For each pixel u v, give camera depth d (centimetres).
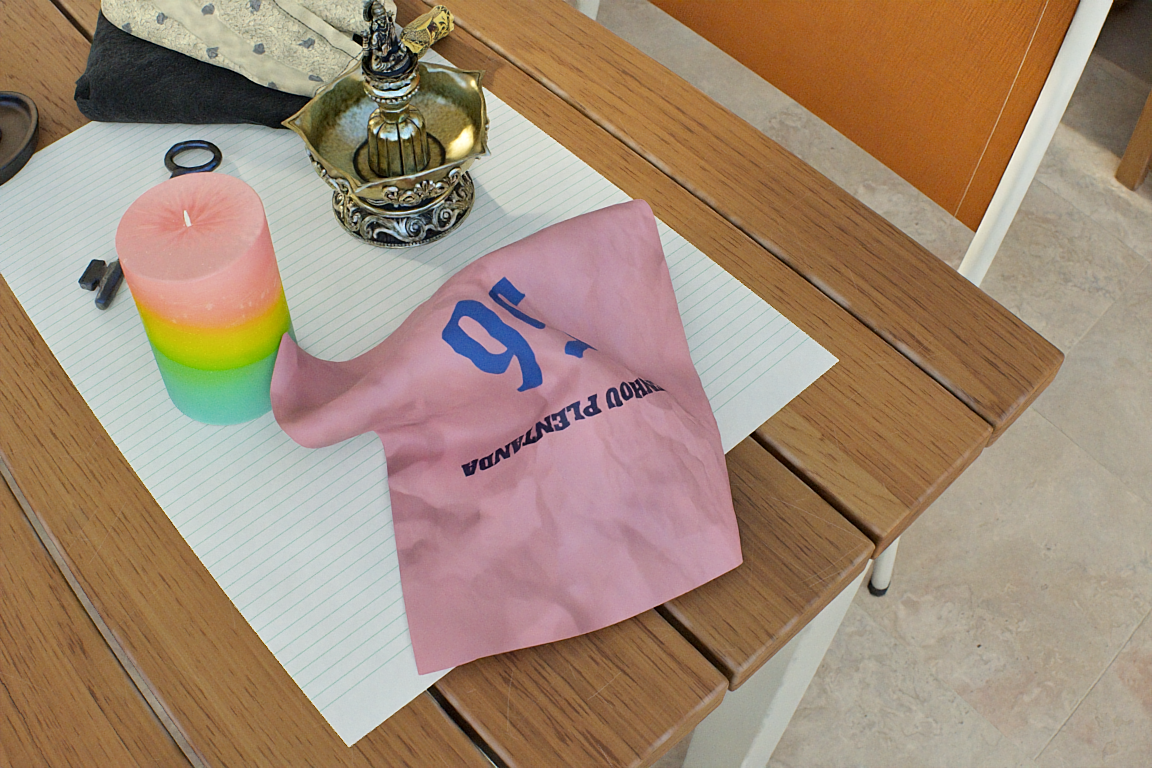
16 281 58.7
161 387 54.7
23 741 43.2
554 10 74.3
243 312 48.5
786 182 64.8
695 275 60.1
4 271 59.1
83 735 43.7
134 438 52.8
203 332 48.1
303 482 51.7
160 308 46.9
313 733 44.5
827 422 54.7
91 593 47.8
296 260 60.0
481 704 45.6
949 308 59.4
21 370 55.0
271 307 50.2
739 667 47.0
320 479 51.9
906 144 89.0
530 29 72.9
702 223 62.5
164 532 49.8
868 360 57.1
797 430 54.3
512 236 61.4
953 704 123.6
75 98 65.0
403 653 46.8
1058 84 75.5
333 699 45.4
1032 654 127.4
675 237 61.7
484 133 57.7
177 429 53.2
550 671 46.6
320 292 58.7
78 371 55.1
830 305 59.2
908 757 119.8
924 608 131.2
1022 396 56.0
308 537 50.0
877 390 55.9
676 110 68.3
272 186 63.4
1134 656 126.9
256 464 52.2
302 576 48.8
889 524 51.3
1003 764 119.0
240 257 46.5
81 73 69.9
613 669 46.8
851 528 51.1
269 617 47.5
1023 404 56.2
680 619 48.4
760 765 106.1
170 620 47.2
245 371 51.0
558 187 63.8
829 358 57.0
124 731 44.0
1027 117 79.4
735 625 48.1
